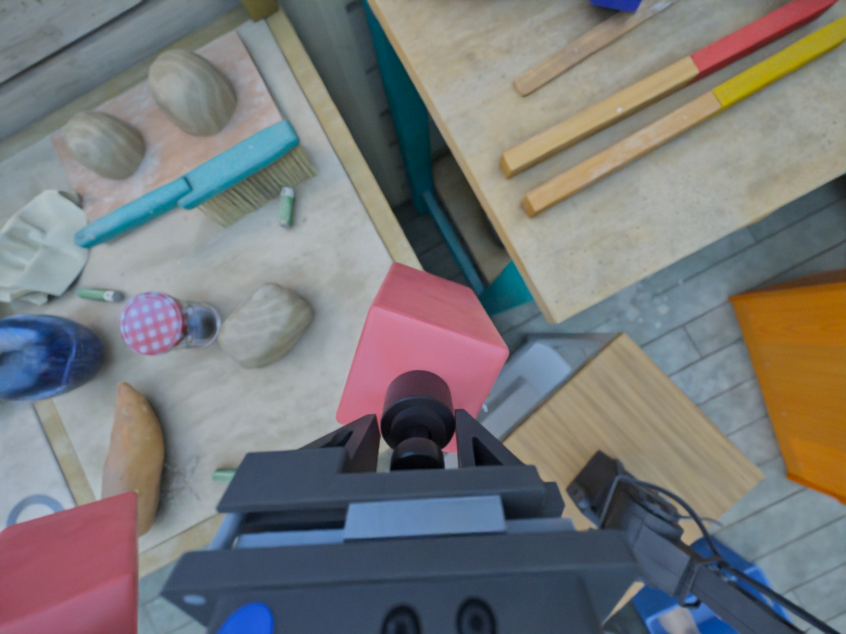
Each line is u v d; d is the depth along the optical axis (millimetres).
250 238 405
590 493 479
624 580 67
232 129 400
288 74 412
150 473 363
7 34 351
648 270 328
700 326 1137
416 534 73
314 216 402
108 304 412
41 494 406
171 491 397
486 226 974
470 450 117
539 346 1018
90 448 405
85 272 415
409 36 353
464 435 124
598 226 333
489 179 341
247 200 407
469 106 346
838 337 849
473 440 124
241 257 405
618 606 519
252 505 79
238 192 409
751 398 1117
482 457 125
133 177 404
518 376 1017
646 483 410
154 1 385
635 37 339
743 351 1125
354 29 528
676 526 356
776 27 310
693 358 1133
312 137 406
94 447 404
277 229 404
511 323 1173
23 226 379
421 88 361
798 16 309
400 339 150
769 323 1018
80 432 406
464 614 60
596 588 70
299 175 392
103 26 385
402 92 599
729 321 1132
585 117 316
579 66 341
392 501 79
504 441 541
